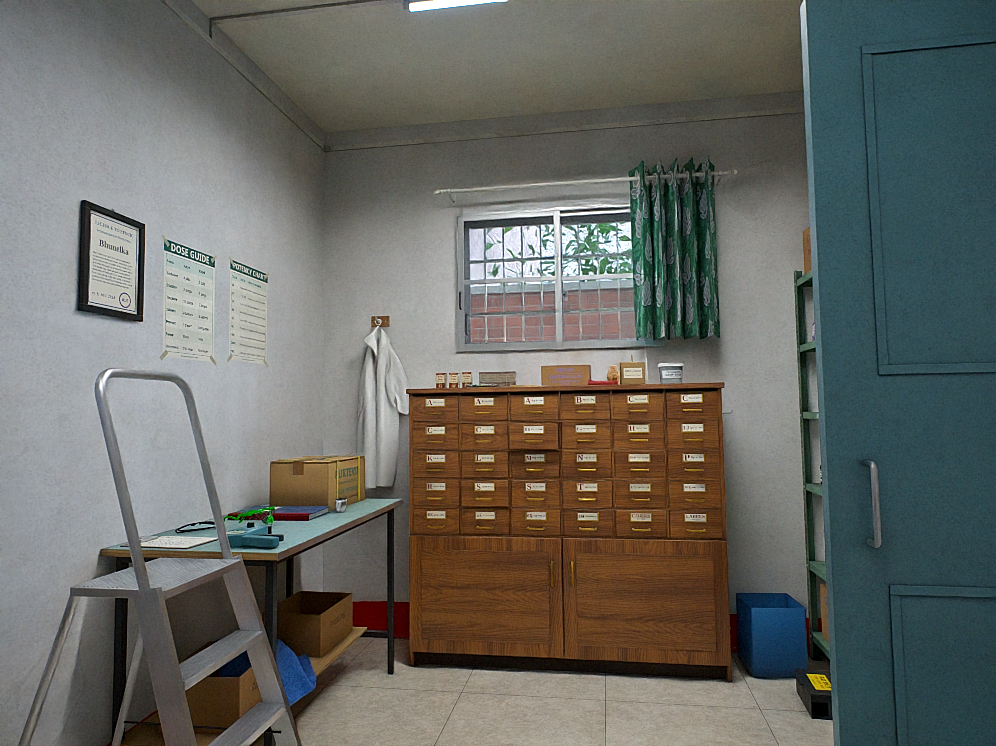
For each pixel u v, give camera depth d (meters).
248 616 1.761
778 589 3.075
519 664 2.927
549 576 2.876
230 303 2.645
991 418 1.200
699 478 2.820
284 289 3.098
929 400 1.218
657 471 2.850
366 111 3.356
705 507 2.808
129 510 1.473
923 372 1.219
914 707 1.190
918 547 1.206
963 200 1.231
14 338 1.672
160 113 2.250
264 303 2.910
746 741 2.258
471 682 2.785
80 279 1.878
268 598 1.873
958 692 1.180
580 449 2.910
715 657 2.744
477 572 2.925
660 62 2.923
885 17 1.274
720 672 2.789
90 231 1.917
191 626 2.350
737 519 3.124
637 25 2.639
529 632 2.872
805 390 3.091
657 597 2.795
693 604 2.769
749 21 2.623
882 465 1.224
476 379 3.372
